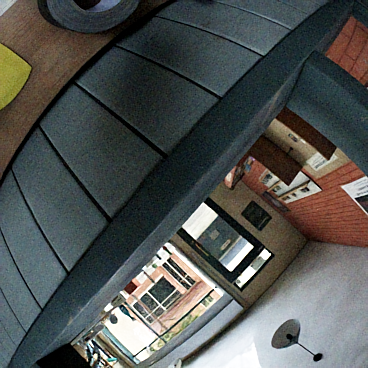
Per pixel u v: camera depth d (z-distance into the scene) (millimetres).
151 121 226
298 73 212
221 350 2969
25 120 222
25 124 226
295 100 269
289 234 3801
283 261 3726
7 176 275
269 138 1895
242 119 194
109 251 198
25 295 225
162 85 234
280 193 2940
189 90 224
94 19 157
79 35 195
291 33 202
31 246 235
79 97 263
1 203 268
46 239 232
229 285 3872
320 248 2977
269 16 224
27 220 244
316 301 2006
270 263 3780
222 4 248
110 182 223
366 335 826
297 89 246
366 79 588
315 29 196
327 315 1602
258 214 4013
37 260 229
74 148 245
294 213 3181
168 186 197
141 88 240
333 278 2036
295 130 1076
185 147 201
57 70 211
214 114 201
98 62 272
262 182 3123
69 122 257
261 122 233
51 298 206
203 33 239
